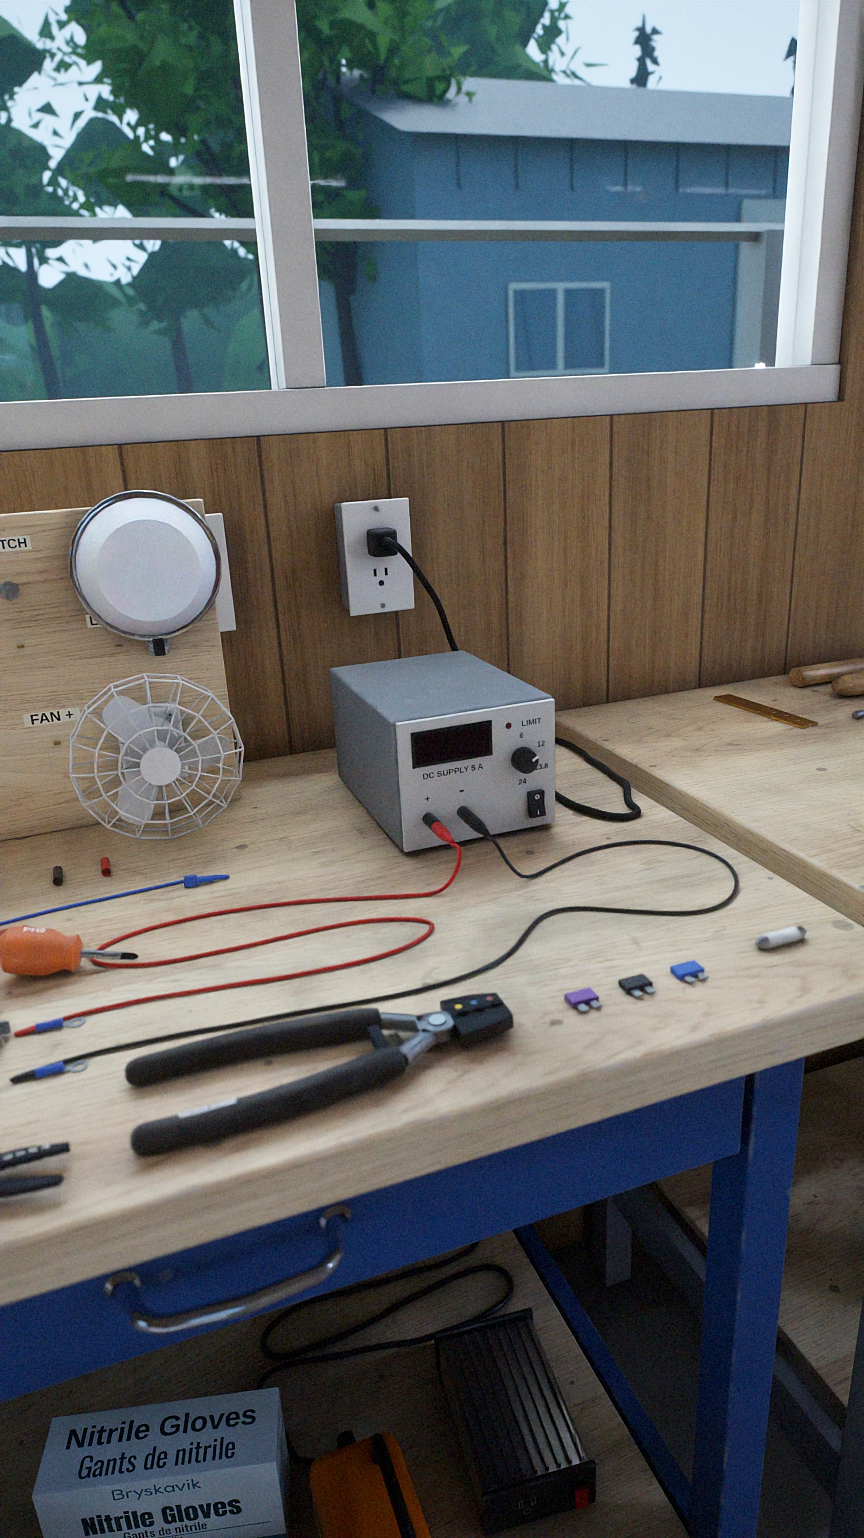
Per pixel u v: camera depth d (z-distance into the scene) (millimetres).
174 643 922
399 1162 529
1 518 838
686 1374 1333
